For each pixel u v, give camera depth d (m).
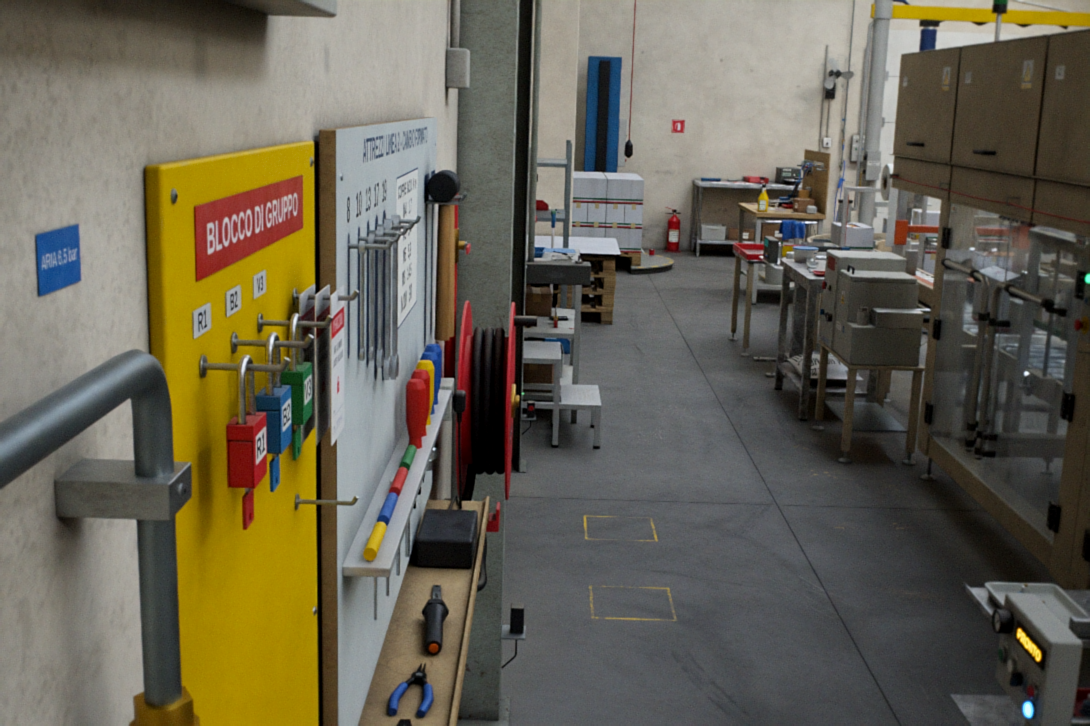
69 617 0.646
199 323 0.829
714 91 15.225
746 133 15.329
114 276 0.699
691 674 3.956
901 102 5.767
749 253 9.340
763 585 4.718
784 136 15.335
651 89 15.223
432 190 2.198
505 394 2.726
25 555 0.587
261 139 1.046
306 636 1.262
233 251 0.913
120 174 0.703
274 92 1.089
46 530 0.612
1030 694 2.121
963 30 15.061
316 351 1.122
